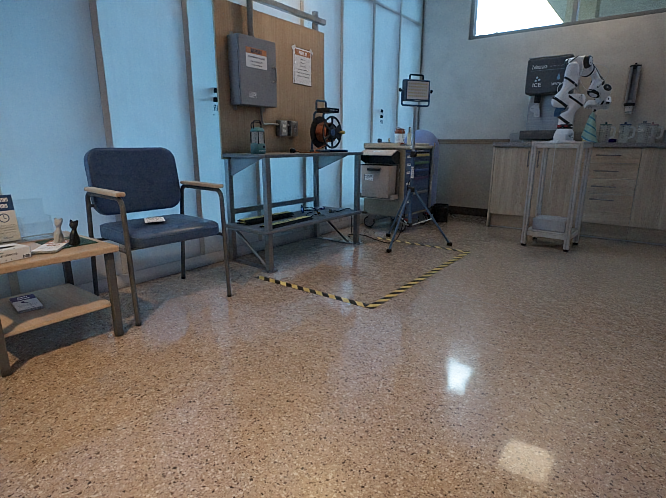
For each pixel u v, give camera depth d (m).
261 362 1.757
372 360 1.776
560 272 3.005
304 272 2.986
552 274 2.959
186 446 1.268
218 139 3.087
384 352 1.844
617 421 1.389
